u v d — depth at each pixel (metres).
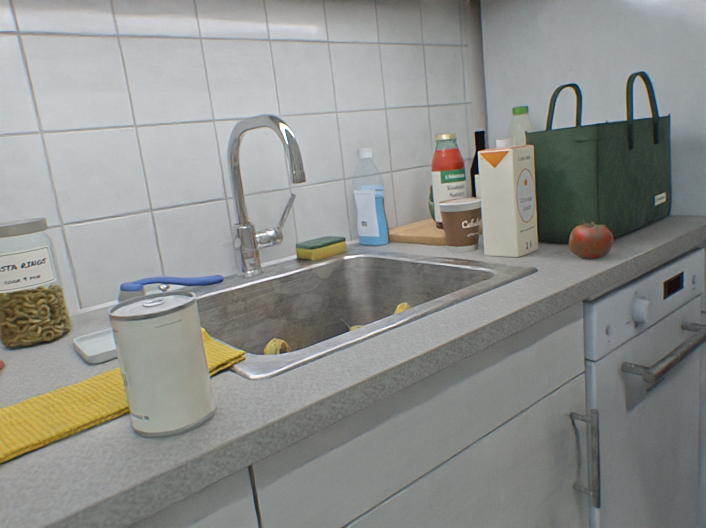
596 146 0.936
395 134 1.364
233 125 1.092
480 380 0.728
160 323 0.458
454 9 1.454
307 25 1.177
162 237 1.024
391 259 1.090
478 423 0.734
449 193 1.201
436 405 0.677
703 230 1.061
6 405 0.584
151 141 0.995
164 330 0.460
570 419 0.887
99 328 0.836
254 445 0.471
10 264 0.745
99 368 0.663
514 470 0.798
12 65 0.853
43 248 0.773
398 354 0.598
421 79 1.402
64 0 0.889
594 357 0.892
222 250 1.102
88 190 0.937
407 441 0.650
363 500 0.614
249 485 0.519
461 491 0.724
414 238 1.208
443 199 1.209
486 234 1.005
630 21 1.205
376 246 1.235
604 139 0.936
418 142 1.416
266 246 1.089
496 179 0.964
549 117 1.100
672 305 1.060
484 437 0.747
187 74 1.025
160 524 0.467
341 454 0.587
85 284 0.948
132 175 0.980
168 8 0.992
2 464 0.461
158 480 0.420
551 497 0.872
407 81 1.373
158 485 0.421
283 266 1.123
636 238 1.014
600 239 0.880
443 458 0.695
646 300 0.948
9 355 0.755
